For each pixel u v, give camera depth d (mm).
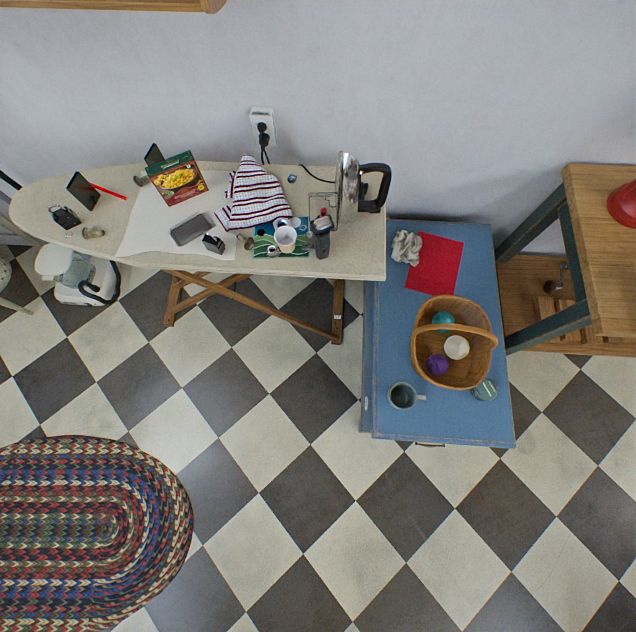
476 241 1333
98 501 1525
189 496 1529
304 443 1592
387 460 1563
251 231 997
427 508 1498
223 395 1668
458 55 830
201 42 841
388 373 1175
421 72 875
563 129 1006
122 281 1874
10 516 1512
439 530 1471
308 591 1409
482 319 1137
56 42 865
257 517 1498
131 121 1085
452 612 1378
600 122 976
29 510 1518
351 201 904
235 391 1674
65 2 637
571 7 723
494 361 1182
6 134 1173
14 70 945
